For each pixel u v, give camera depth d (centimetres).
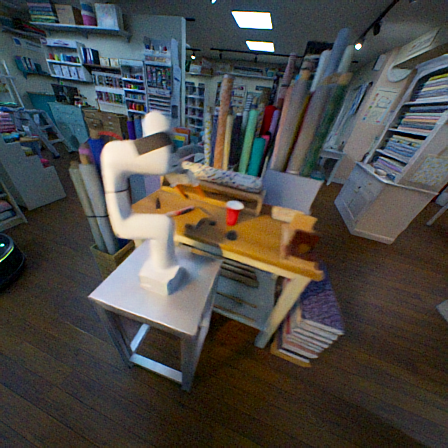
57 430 79.0
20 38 406.5
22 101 438.9
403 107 244.6
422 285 183.6
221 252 84.2
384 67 327.6
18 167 184.3
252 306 115.5
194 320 56.9
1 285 122.1
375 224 234.6
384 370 114.8
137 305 58.5
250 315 111.2
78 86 359.4
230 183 98.4
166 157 44.2
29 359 97.4
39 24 298.8
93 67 328.0
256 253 73.7
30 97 447.5
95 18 279.0
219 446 81.0
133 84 312.7
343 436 88.5
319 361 114.4
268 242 80.9
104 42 302.4
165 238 53.7
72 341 106.6
